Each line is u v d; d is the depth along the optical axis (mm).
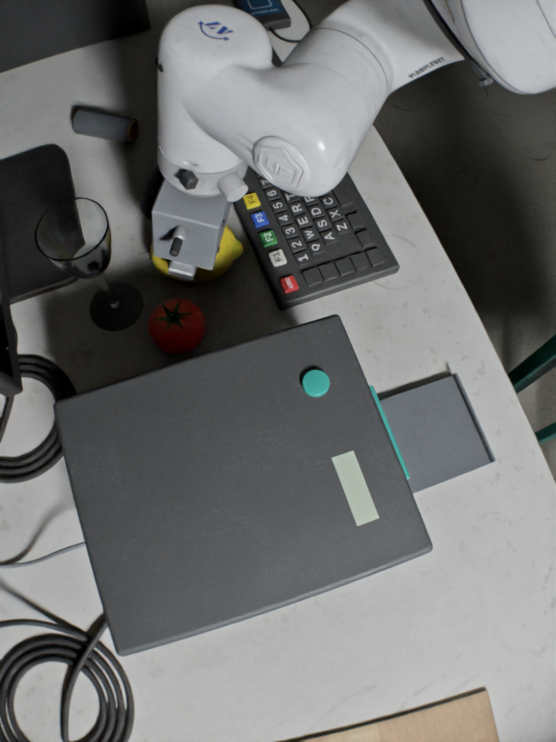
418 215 625
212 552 349
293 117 293
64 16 658
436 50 315
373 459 371
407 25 306
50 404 542
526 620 478
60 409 379
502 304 1594
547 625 476
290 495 362
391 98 1872
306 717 449
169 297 583
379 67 326
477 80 1925
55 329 570
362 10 314
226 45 298
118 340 566
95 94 688
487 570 494
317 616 480
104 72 704
